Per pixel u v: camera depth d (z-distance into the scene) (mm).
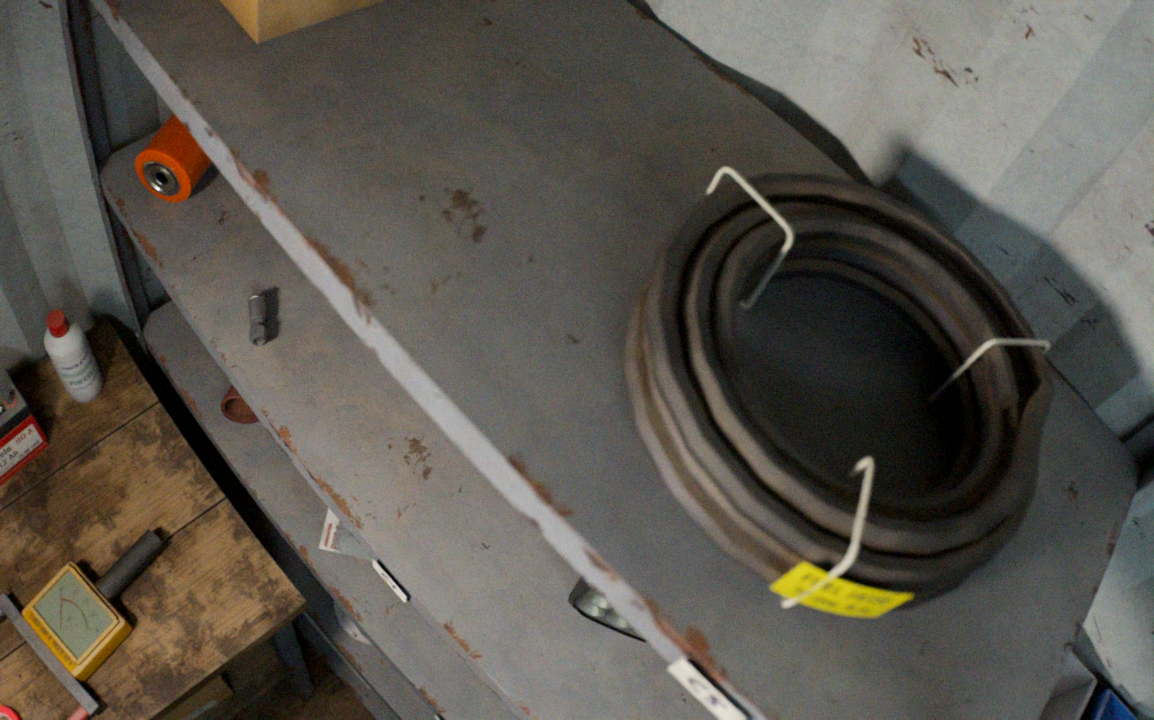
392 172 550
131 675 936
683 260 488
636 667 778
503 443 461
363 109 577
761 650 430
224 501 1116
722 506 431
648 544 450
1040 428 477
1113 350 598
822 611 453
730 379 447
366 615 1088
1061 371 656
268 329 875
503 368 488
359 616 1084
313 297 913
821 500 410
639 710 754
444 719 1044
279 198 514
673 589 439
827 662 435
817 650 438
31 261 1036
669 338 448
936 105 602
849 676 433
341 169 540
